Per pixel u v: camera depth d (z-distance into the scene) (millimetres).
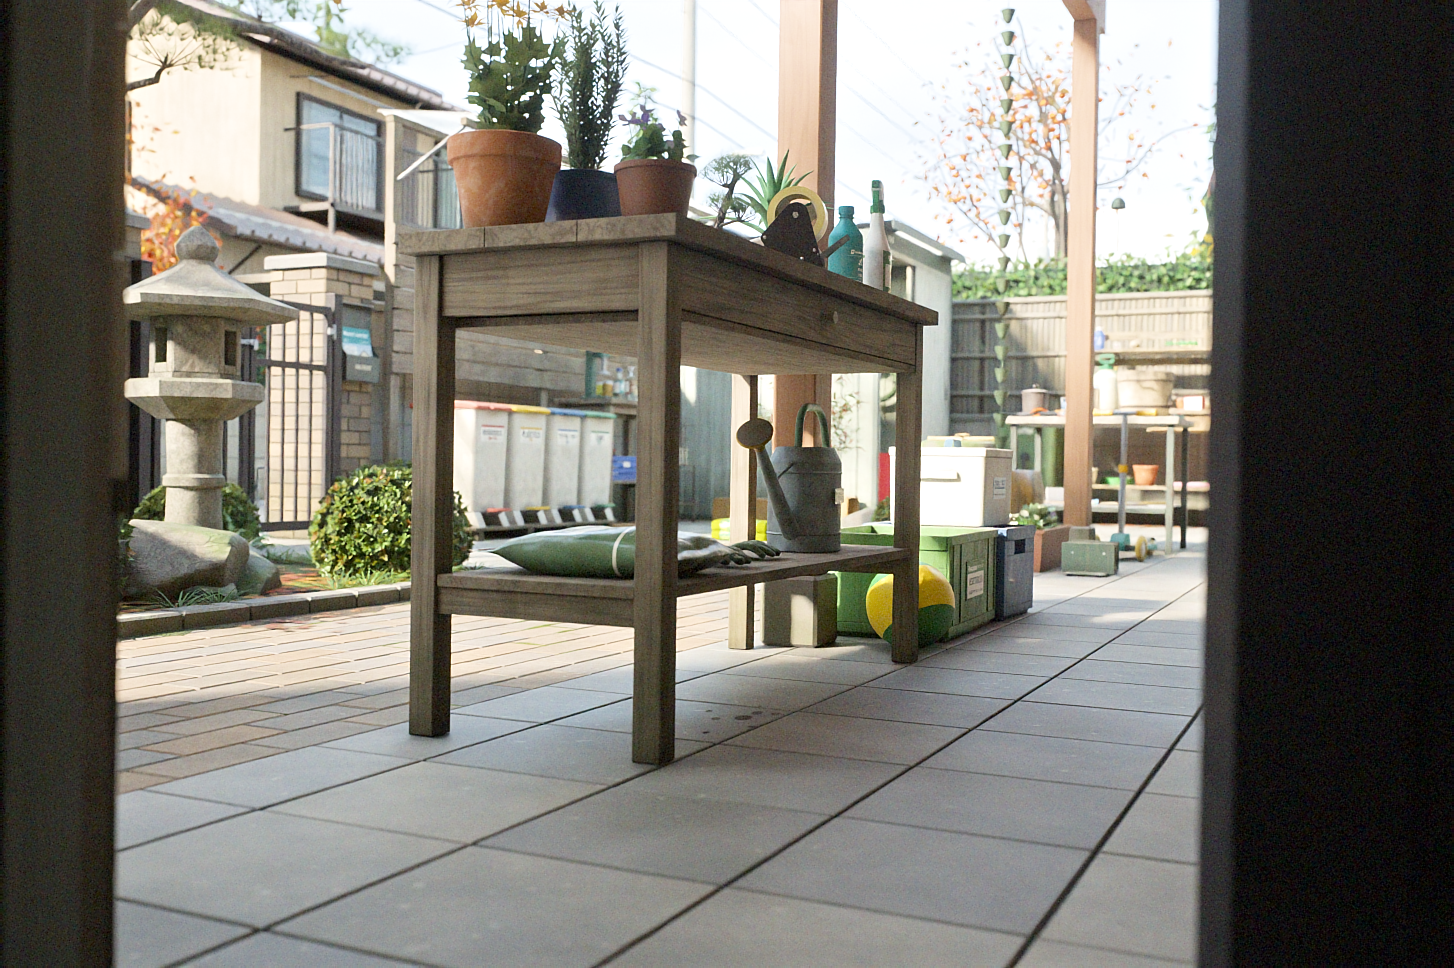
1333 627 740
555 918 1212
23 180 797
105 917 901
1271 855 735
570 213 2095
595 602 1880
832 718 2195
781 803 1638
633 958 1117
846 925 1206
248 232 15201
